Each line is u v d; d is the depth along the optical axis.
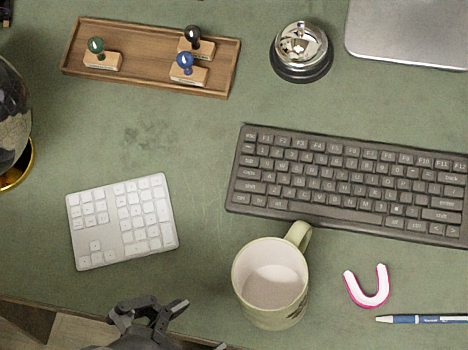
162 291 1.192
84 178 1.268
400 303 1.156
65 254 1.225
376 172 1.208
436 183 1.198
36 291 1.208
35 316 1.841
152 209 1.230
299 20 1.274
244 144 1.239
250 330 1.161
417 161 1.205
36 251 1.231
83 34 1.357
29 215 1.253
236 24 1.345
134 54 1.335
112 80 1.317
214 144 1.270
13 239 1.241
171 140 1.279
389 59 1.285
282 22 1.339
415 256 1.179
